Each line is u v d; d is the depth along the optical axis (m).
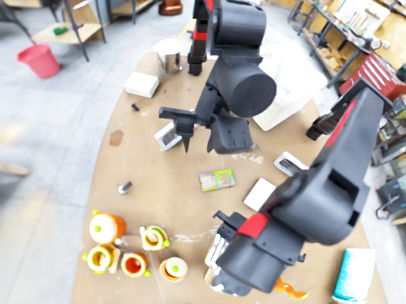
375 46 2.036
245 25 0.171
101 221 0.104
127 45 1.261
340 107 0.318
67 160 0.349
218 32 0.164
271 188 0.421
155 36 1.602
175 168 0.345
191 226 0.262
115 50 1.117
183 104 0.488
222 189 0.375
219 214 0.196
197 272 0.177
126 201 0.202
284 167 0.503
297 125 0.674
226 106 0.222
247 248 0.094
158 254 0.162
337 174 0.131
